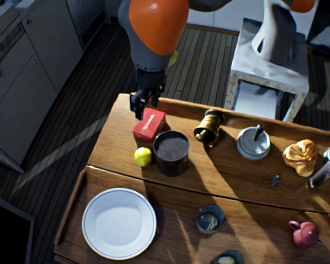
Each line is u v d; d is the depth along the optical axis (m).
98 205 0.857
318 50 2.279
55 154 1.823
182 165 0.871
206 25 2.510
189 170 0.933
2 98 1.413
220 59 2.233
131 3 0.519
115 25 2.616
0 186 1.695
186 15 0.530
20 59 1.490
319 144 0.950
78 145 1.853
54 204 1.615
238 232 0.797
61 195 1.650
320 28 2.498
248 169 0.919
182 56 2.276
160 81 0.663
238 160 0.942
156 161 0.920
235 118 1.045
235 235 0.792
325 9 2.745
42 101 1.841
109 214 0.842
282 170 0.904
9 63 1.397
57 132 1.927
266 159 0.935
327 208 0.799
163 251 0.782
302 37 1.303
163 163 0.849
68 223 0.844
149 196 0.889
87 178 0.937
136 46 0.570
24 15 1.376
